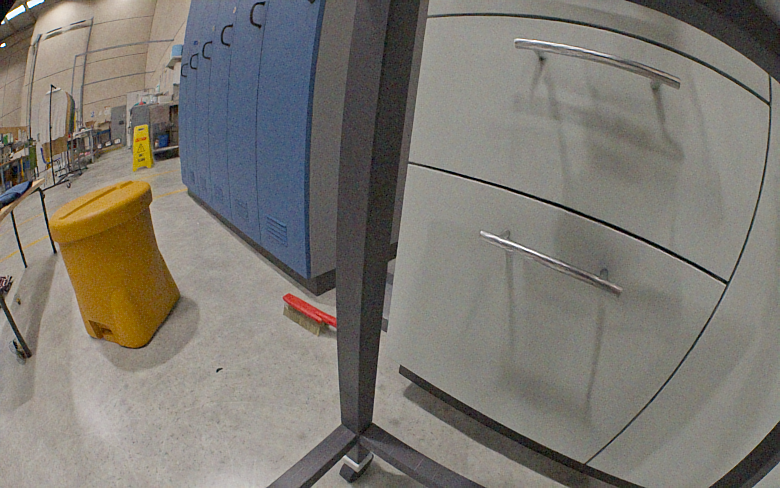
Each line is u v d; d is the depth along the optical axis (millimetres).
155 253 621
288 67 609
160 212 1393
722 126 130
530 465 454
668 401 235
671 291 220
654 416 251
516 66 255
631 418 276
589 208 262
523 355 367
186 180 1601
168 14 3506
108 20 4136
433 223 395
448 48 292
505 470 448
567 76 226
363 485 408
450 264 399
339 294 232
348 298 227
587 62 206
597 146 235
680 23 113
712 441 177
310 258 819
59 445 184
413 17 140
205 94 1035
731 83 100
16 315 339
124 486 230
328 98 642
